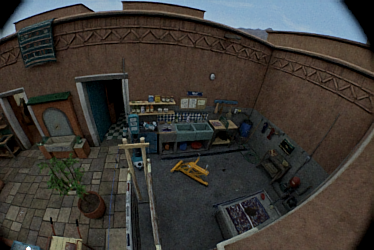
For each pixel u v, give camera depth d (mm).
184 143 4057
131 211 1474
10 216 1197
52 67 1958
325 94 1834
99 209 1869
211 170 3480
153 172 3208
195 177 3133
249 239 454
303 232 231
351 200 130
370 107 932
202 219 2342
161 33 2304
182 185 2997
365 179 109
